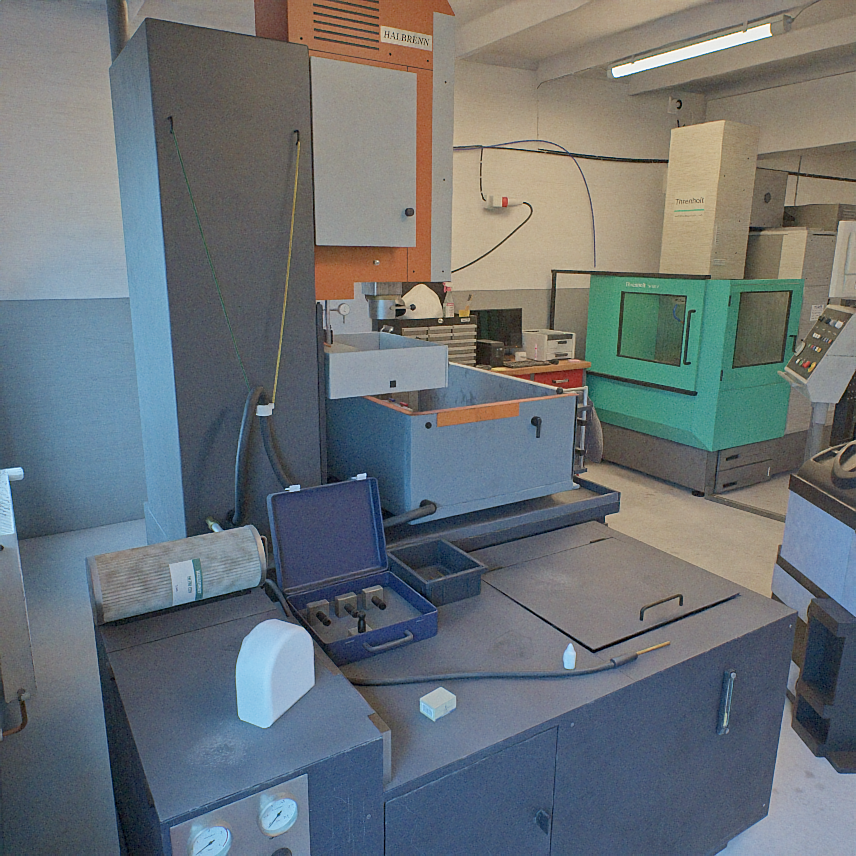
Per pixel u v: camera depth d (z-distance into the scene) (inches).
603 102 222.07
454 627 69.00
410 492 84.78
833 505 94.27
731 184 191.55
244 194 76.29
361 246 91.38
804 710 97.59
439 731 53.95
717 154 187.68
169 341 75.83
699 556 155.01
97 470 165.05
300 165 78.86
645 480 207.14
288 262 78.61
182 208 73.27
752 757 74.38
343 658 62.06
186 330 76.04
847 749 92.71
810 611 94.29
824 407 140.80
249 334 79.79
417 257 96.08
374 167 86.05
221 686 51.76
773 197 202.93
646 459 206.73
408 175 88.68
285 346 82.35
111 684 55.59
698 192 193.92
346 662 62.33
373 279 93.27
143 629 59.42
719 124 186.15
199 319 76.52
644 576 79.96
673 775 66.86
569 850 60.52
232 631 59.27
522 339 214.73
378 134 85.43
